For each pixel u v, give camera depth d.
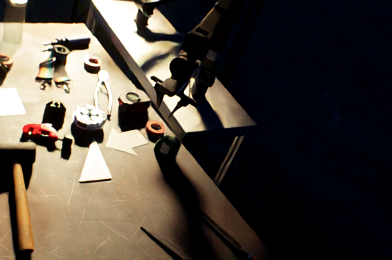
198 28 1.359
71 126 1.366
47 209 1.105
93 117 1.376
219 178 1.933
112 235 1.112
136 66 1.816
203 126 1.631
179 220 1.225
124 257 1.076
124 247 1.098
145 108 1.529
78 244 1.060
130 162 1.334
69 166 1.238
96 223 1.124
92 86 1.559
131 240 1.120
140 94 1.528
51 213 1.100
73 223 1.100
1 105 1.329
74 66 1.614
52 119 1.351
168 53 1.963
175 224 1.209
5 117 1.298
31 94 1.416
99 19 2.065
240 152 1.836
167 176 1.342
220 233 1.229
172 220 1.217
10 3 1.492
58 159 1.244
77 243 1.061
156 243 1.140
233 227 1.275
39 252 1.010
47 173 1.193
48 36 1.707
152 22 2.144
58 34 1.743
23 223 1.021
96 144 1.337
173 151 1.371
